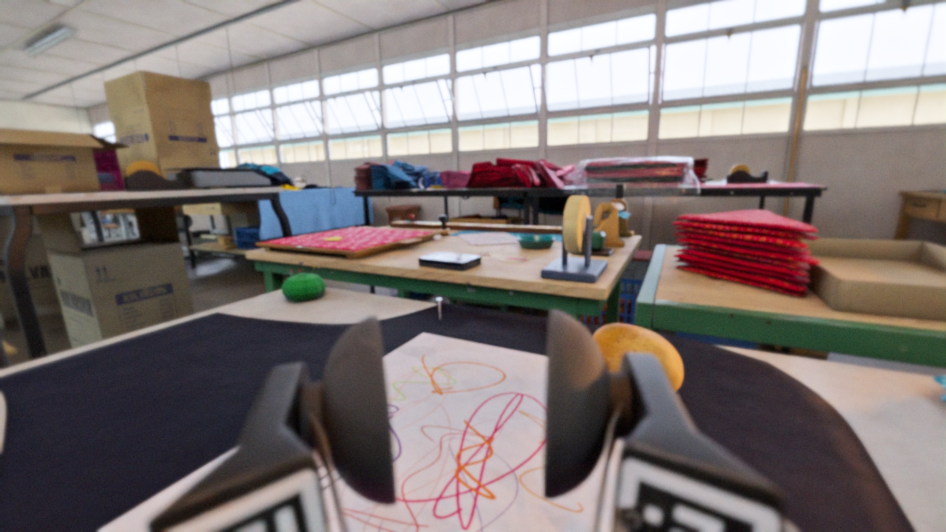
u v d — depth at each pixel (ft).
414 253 2.967
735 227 2.168
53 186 5.053
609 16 13.147
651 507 0.177
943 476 0.852
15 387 1.337
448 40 16.047
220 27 16.408
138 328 7.218
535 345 1.591
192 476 0.910
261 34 17.528
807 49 10.987
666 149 13.189
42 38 17.042
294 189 14.837
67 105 30.746
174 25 16.219
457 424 1.087
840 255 2.733
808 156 11.494
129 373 1.427
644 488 0.179
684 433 0.188
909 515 0.759
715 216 2.436
